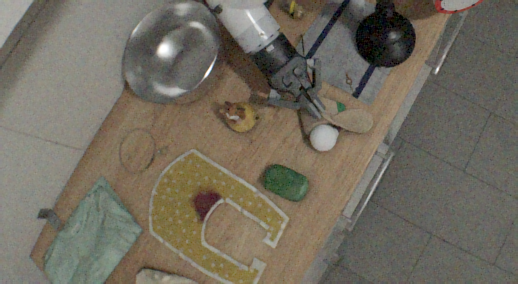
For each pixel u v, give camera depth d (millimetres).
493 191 1509
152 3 744
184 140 713
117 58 708
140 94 644
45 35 516
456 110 1650
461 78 1708
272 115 735
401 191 1517
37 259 592
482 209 1480
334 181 685
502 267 1382
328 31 805
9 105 483
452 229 1452
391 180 1535
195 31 783
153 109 739
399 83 760
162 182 674
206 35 781
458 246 1423
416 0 835
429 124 1628
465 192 1510
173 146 708
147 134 717
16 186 535
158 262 614
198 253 622
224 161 698
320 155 704
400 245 1431
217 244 634
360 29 784
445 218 1470
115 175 680
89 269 579
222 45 711
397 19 737
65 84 595
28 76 507
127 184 673
